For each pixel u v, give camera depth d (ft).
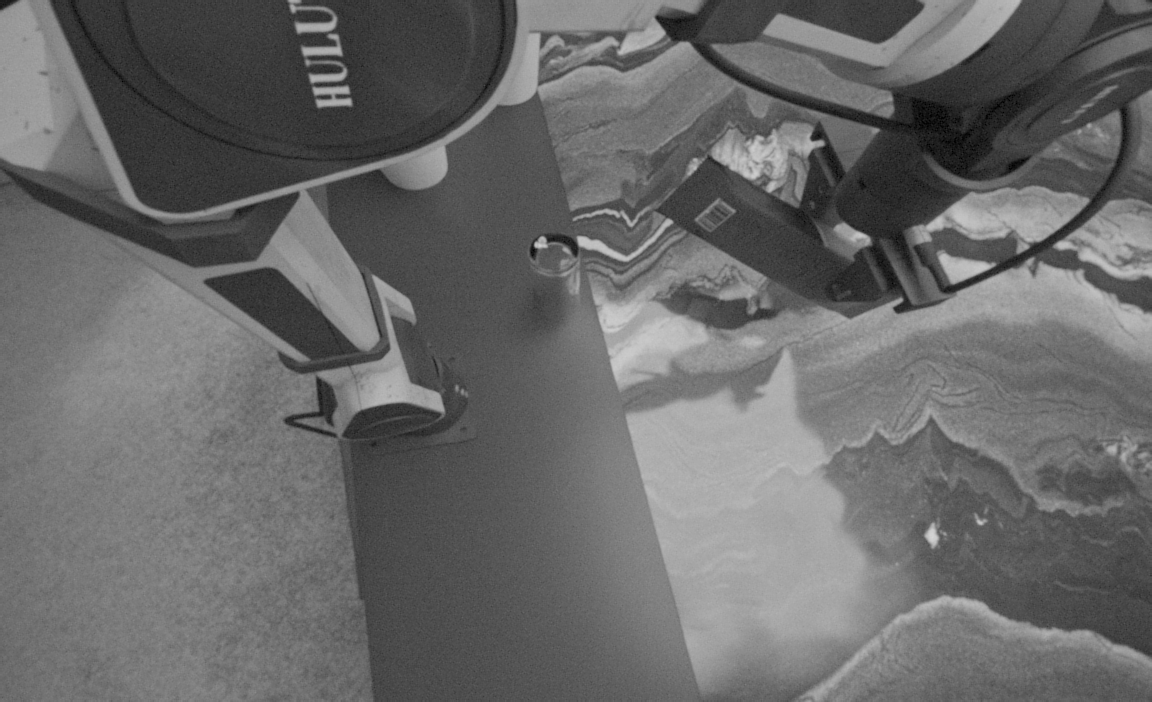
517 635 1.332
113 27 0.229
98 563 4.071
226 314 0.604
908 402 1.536
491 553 1.394
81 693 3.789
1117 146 1.845
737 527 1.419
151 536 4.139
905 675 1.309
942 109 0.802
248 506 4.220
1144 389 1.557
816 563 1.391
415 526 1.414
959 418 1.522
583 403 1.529
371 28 0.258
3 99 0.359
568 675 1.304
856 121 0.796
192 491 4.253
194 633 3.922
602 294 1.639
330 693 3.805
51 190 0.356
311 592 4.020
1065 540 1.416
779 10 0.410
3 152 0.350
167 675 3.831
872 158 0.924
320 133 0.311
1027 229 1.732
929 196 0.896
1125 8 0.556
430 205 1.742
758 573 1.382
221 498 4.237
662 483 1.454
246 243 0.387
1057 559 1.400
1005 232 1.727
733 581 1.375
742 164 1.804
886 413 1.525
